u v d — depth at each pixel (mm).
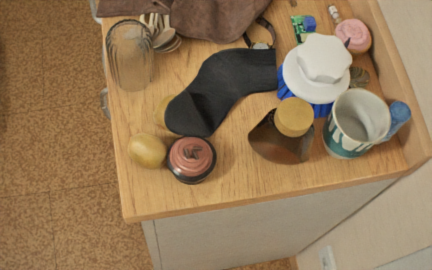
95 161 1592
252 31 780
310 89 692
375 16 748
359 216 965
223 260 1213
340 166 702
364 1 770
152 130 699
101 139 1624
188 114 666
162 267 1142
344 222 1049
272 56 749
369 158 710
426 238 714
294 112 578
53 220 1502
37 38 1759
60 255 1461
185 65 745
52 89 1681
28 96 1663
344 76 707
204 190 671
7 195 1519
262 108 727
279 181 685
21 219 1493
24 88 1673
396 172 708
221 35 766
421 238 730
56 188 1544
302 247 1280
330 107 719
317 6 814
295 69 703
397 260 795
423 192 711
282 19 795
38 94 1669
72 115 1649
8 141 1591
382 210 859
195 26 754
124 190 661
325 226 1032
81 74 1713
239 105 726
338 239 1097
